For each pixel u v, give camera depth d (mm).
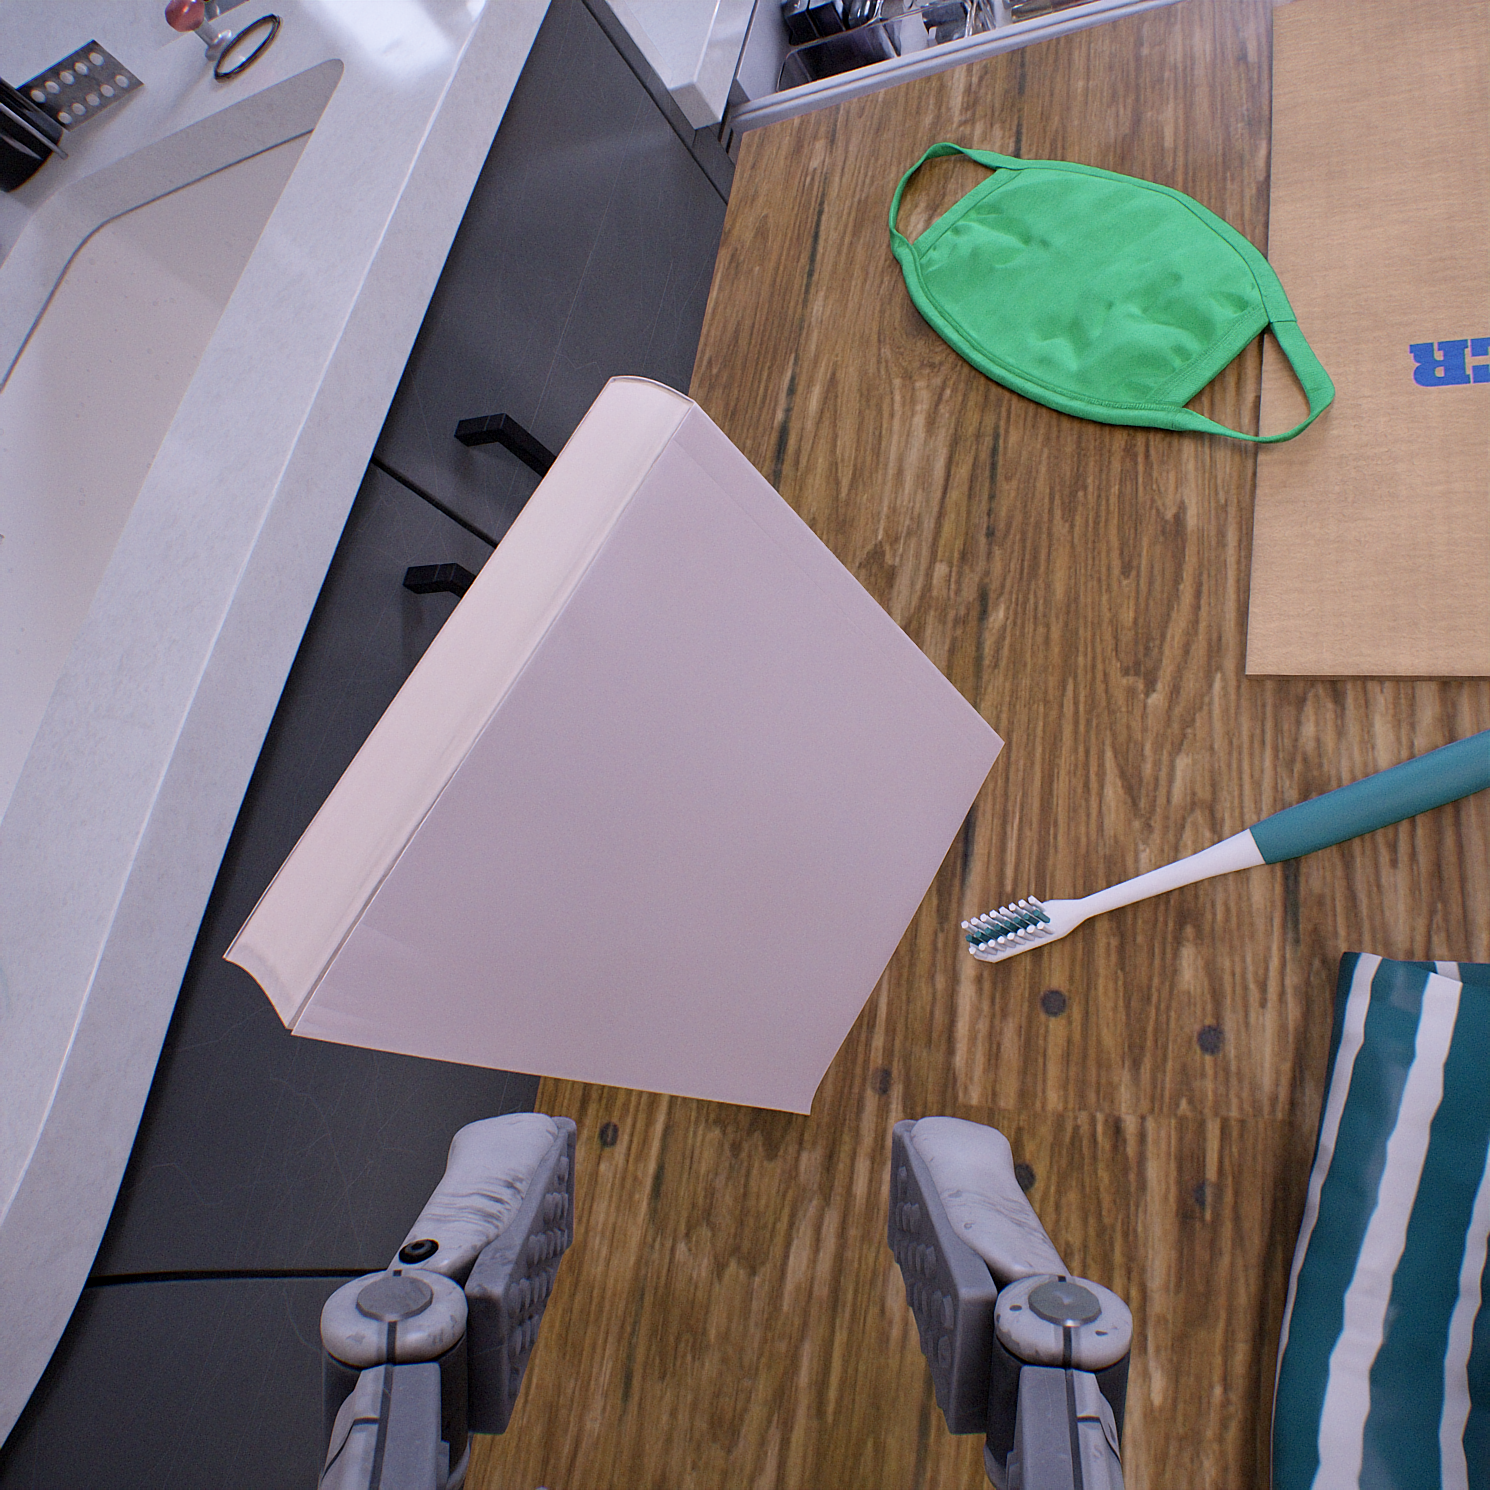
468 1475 322
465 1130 123
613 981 238
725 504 217
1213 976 298
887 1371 289
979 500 399
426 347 528
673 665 220
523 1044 222
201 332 844
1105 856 324
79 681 434
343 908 185
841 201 504
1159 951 307
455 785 188
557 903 217
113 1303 369
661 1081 264
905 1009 330
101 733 411
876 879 315
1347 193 384
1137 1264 276
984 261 435
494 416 533
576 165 635
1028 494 391
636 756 220
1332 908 293
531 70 604
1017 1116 304
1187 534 358
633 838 228
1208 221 399
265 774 441
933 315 442
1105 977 310
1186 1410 256
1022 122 475
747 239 521
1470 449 326
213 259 786
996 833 341
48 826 402
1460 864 284
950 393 427
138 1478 377
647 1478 301
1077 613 362
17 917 387
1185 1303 267
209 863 397
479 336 560
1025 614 370
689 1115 345
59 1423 357
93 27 901
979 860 340
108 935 361
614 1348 322
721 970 269
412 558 514
